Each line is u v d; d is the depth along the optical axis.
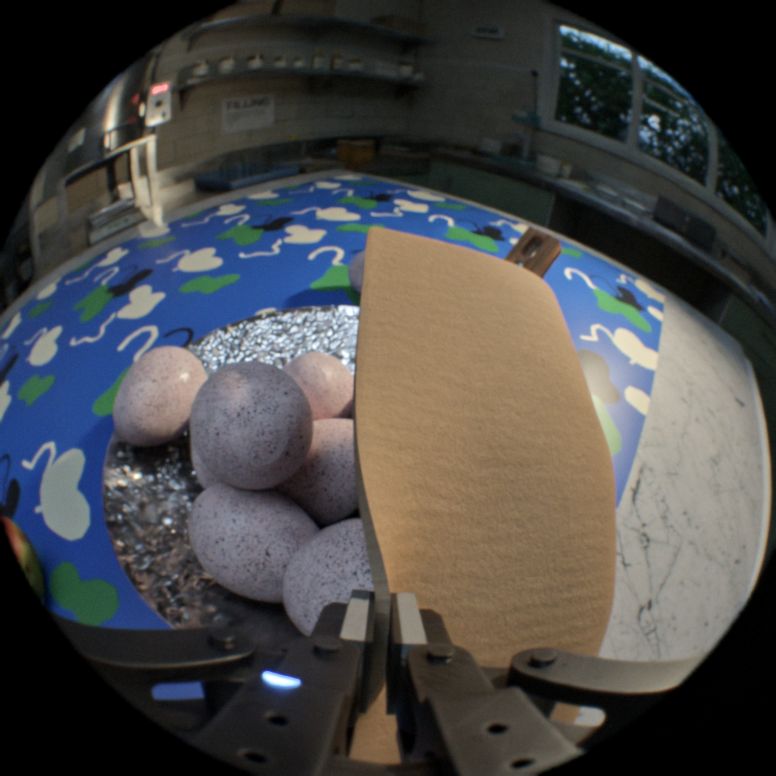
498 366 0.149
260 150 1.436
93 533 0.174
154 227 0.636
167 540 0.163
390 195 0.800
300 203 0.716
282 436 0.135
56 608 0.108
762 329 0.777
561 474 0.134
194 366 0.206
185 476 0.210
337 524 0.132
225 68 0.855
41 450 0.208
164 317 0.369
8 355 0.294
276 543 0.138
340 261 0.489
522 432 0.137
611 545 0.129
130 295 0.408
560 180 1.229
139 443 0.179
